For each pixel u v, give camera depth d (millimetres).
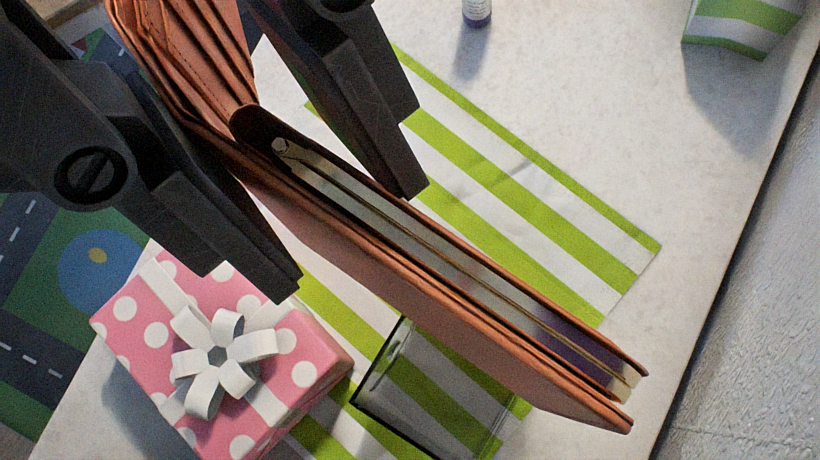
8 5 100
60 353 1312
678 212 494
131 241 1345
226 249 116
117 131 99
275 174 119
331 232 123
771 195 524
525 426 474
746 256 516
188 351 426
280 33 111
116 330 454
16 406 1299
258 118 135
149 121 110
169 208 105
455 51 538
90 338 1312
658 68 518
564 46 530
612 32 528
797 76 506
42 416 1290
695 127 506
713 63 515
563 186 505
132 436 500
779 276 424
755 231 522
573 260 493
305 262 513
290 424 470
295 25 107
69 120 91
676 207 495
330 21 107
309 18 107
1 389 1309
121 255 1341
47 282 1345
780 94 504
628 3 532
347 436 483
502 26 538
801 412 313
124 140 100
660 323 479
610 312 484
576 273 491
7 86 85
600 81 521
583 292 487
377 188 125
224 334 427
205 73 170
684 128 506
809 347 336
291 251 516
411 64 538
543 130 517
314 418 488
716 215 491
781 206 486
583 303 486
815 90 534
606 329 482
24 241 1369
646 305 483
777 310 402
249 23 1136
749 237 532
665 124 509
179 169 103
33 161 92
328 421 487
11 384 1309
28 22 103
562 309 128
